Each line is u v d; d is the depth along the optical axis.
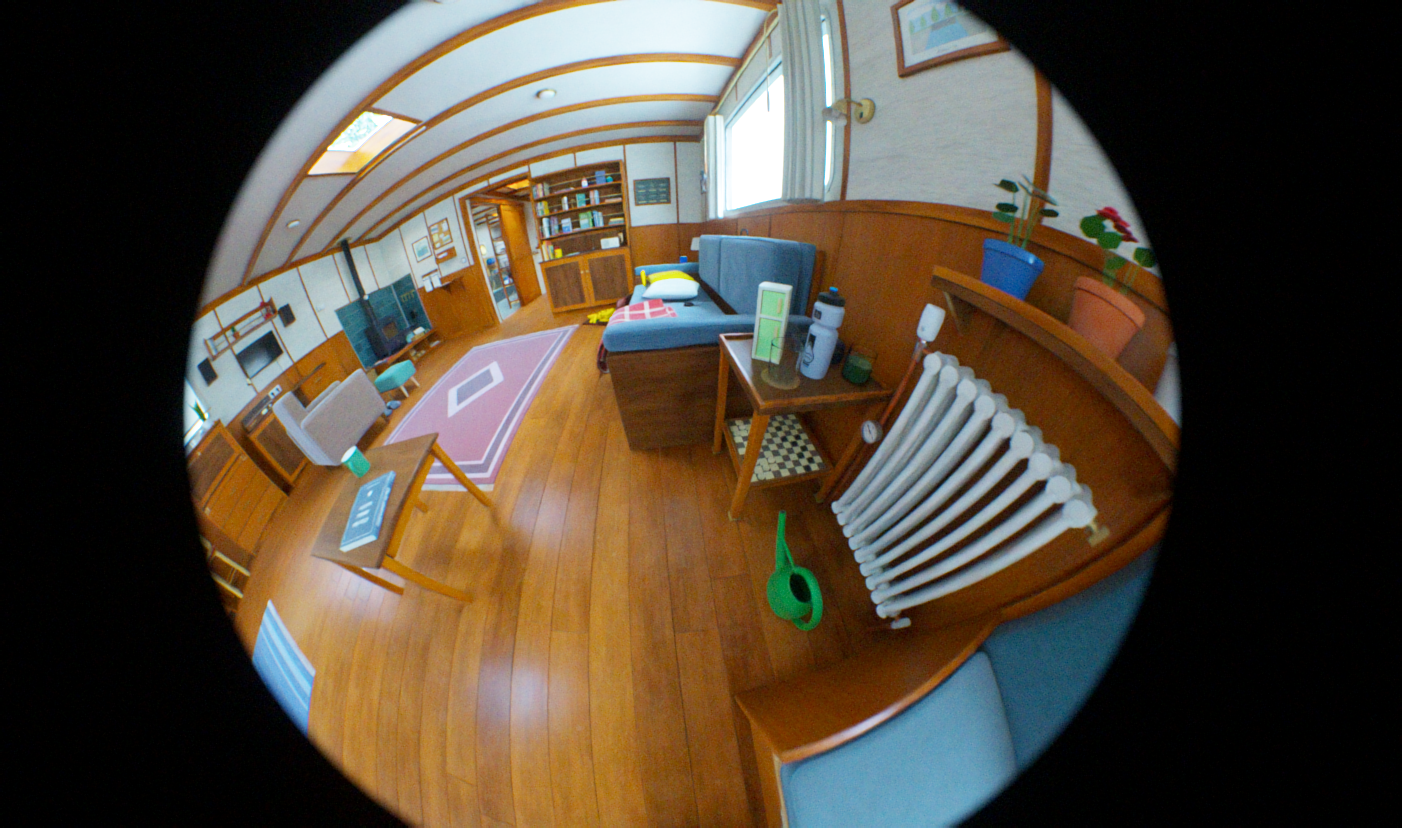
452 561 0.664
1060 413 0.124
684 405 1.002
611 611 0.618
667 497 0.954
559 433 1.252
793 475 0.768
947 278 0.232
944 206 0.248
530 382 1.680
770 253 0.767
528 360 1.986
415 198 1.286
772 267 0.790
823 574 0.667
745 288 1.048
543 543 0.786
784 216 0.928
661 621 0.599
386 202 0.993
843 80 0.252
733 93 0.860
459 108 0.463
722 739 0.310
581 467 1.075
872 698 0.175
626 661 0.498
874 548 0.501
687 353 0.848
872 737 0.101
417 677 0.270
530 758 0.202
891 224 0.419
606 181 2.070
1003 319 0.157
